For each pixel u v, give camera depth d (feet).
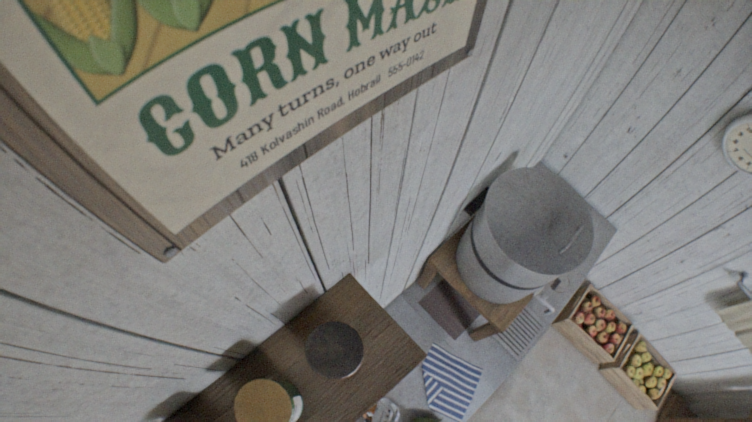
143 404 1.398
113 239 0.678
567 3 1.485
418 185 1.948
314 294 2.049
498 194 3.033
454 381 4.397
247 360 1.957
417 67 0.927
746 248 3.417
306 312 2.091
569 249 2.775
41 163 0.393
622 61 3.708
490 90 1.633
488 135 2.209
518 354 4.478
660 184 4.253
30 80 0.311
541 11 1.351
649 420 5.912
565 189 3.056
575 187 5.774
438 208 2.694
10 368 0.628
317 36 0.611
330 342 1.635
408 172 1.689
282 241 1.278
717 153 3.240
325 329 1.666
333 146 1.054
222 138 0.637
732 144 2.924
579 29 1.984
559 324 6.764
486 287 3.517
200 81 0.511
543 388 6.461
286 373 1.926
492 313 3.750
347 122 0.901
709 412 5.361
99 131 0.437
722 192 3.430
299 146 0.834
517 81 1.831
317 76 0.695
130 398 1.255
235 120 0.628
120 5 0.337
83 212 0.572
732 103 2.763
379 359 1.962
